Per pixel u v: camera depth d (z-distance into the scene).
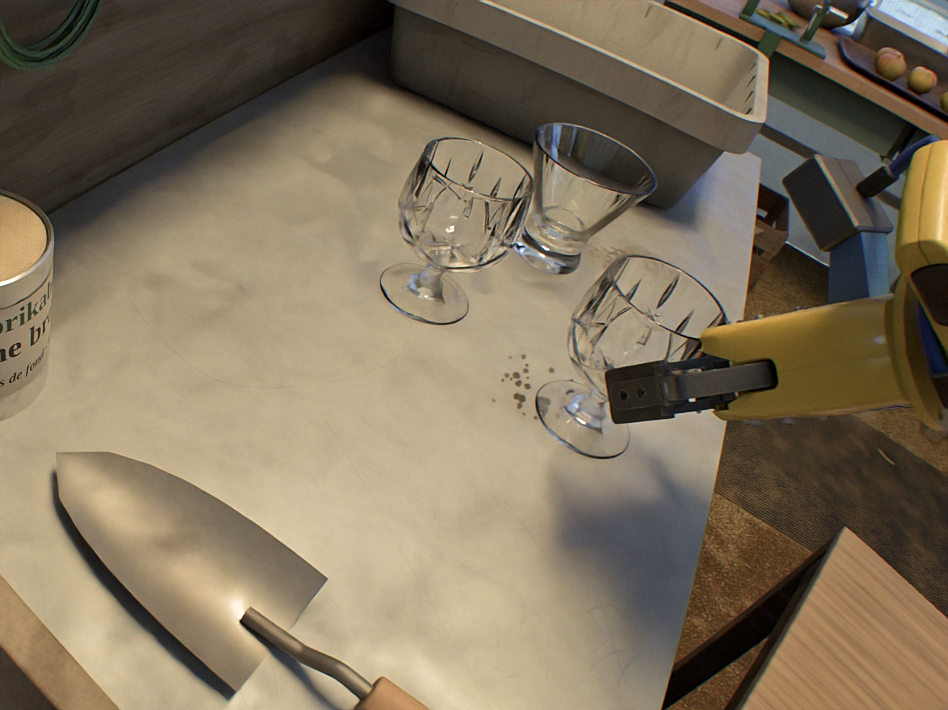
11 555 0.386
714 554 1.464
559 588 0.413
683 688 0.931
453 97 0.807
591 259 0.653
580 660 0.383
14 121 0.502
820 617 0.643
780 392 0.324
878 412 1.883
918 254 0.236
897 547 1.542
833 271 0.323
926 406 0.276
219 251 0.582
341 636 0.379
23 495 0.412
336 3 0.814
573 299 0.606
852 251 0.312
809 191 0.323
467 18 0.726
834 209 0.312
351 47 0.906
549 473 0.472
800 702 0.579
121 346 0.499
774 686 0.588
